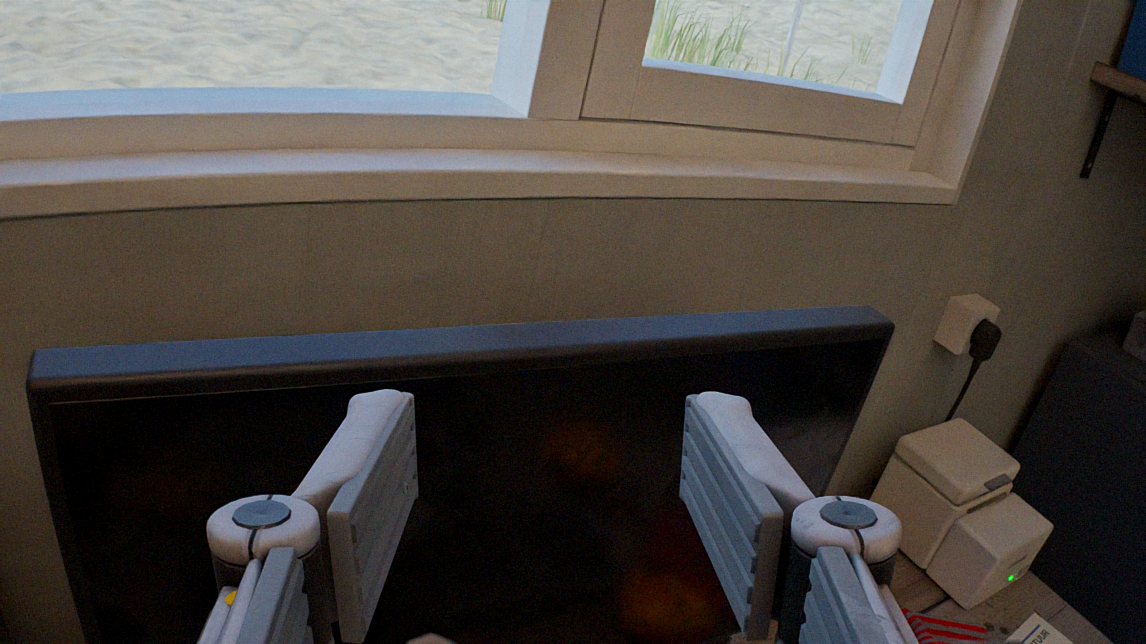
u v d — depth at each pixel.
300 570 0.105
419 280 0.562
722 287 0.725
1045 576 1.215
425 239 0.549
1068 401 1.175
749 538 0.128
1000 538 0.844
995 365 1.124
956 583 0.863
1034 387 1.261
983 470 0.893
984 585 0.834
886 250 0.830
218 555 0.106
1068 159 0.957
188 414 0.322
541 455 0.426
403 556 0.418
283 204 0.484
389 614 0.437
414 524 0.410
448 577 0.442
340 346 0.357
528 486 0.433
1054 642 0.828
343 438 0.146
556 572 0.482
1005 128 0.844
